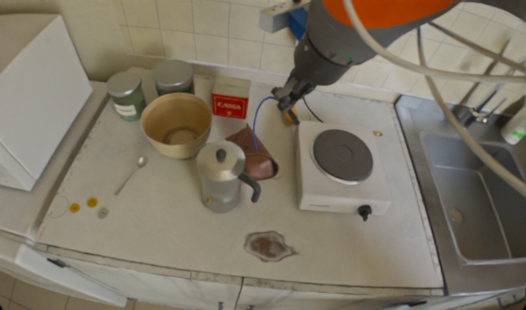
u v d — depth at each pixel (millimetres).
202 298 735
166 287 666
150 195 592
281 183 652
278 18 330
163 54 802
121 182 602
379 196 586
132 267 496
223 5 672
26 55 503
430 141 849
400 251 579
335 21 249
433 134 826
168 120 679
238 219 584
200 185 623
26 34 525
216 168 472
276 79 859
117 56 827
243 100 704
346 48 267
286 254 549
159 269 502
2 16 571
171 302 1011
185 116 691
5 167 485
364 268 547
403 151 765
